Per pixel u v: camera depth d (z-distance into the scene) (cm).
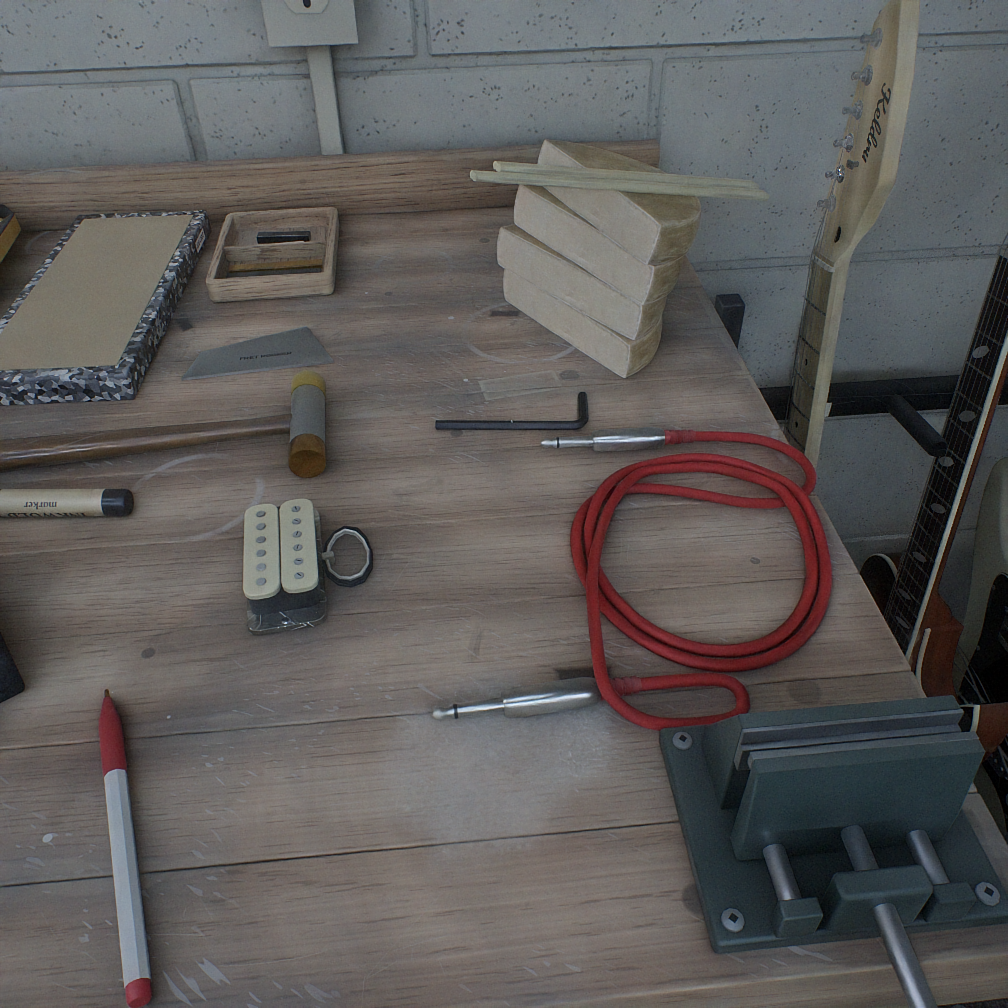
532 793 36.0
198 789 36.4
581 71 75.7
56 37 70.4
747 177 83.4
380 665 41.0
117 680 40.6
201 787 36.4
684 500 49.4
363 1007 30.0
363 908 32.6
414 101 76.1
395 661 41.2
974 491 114.0
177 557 46.6
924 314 95.5
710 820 34.0
